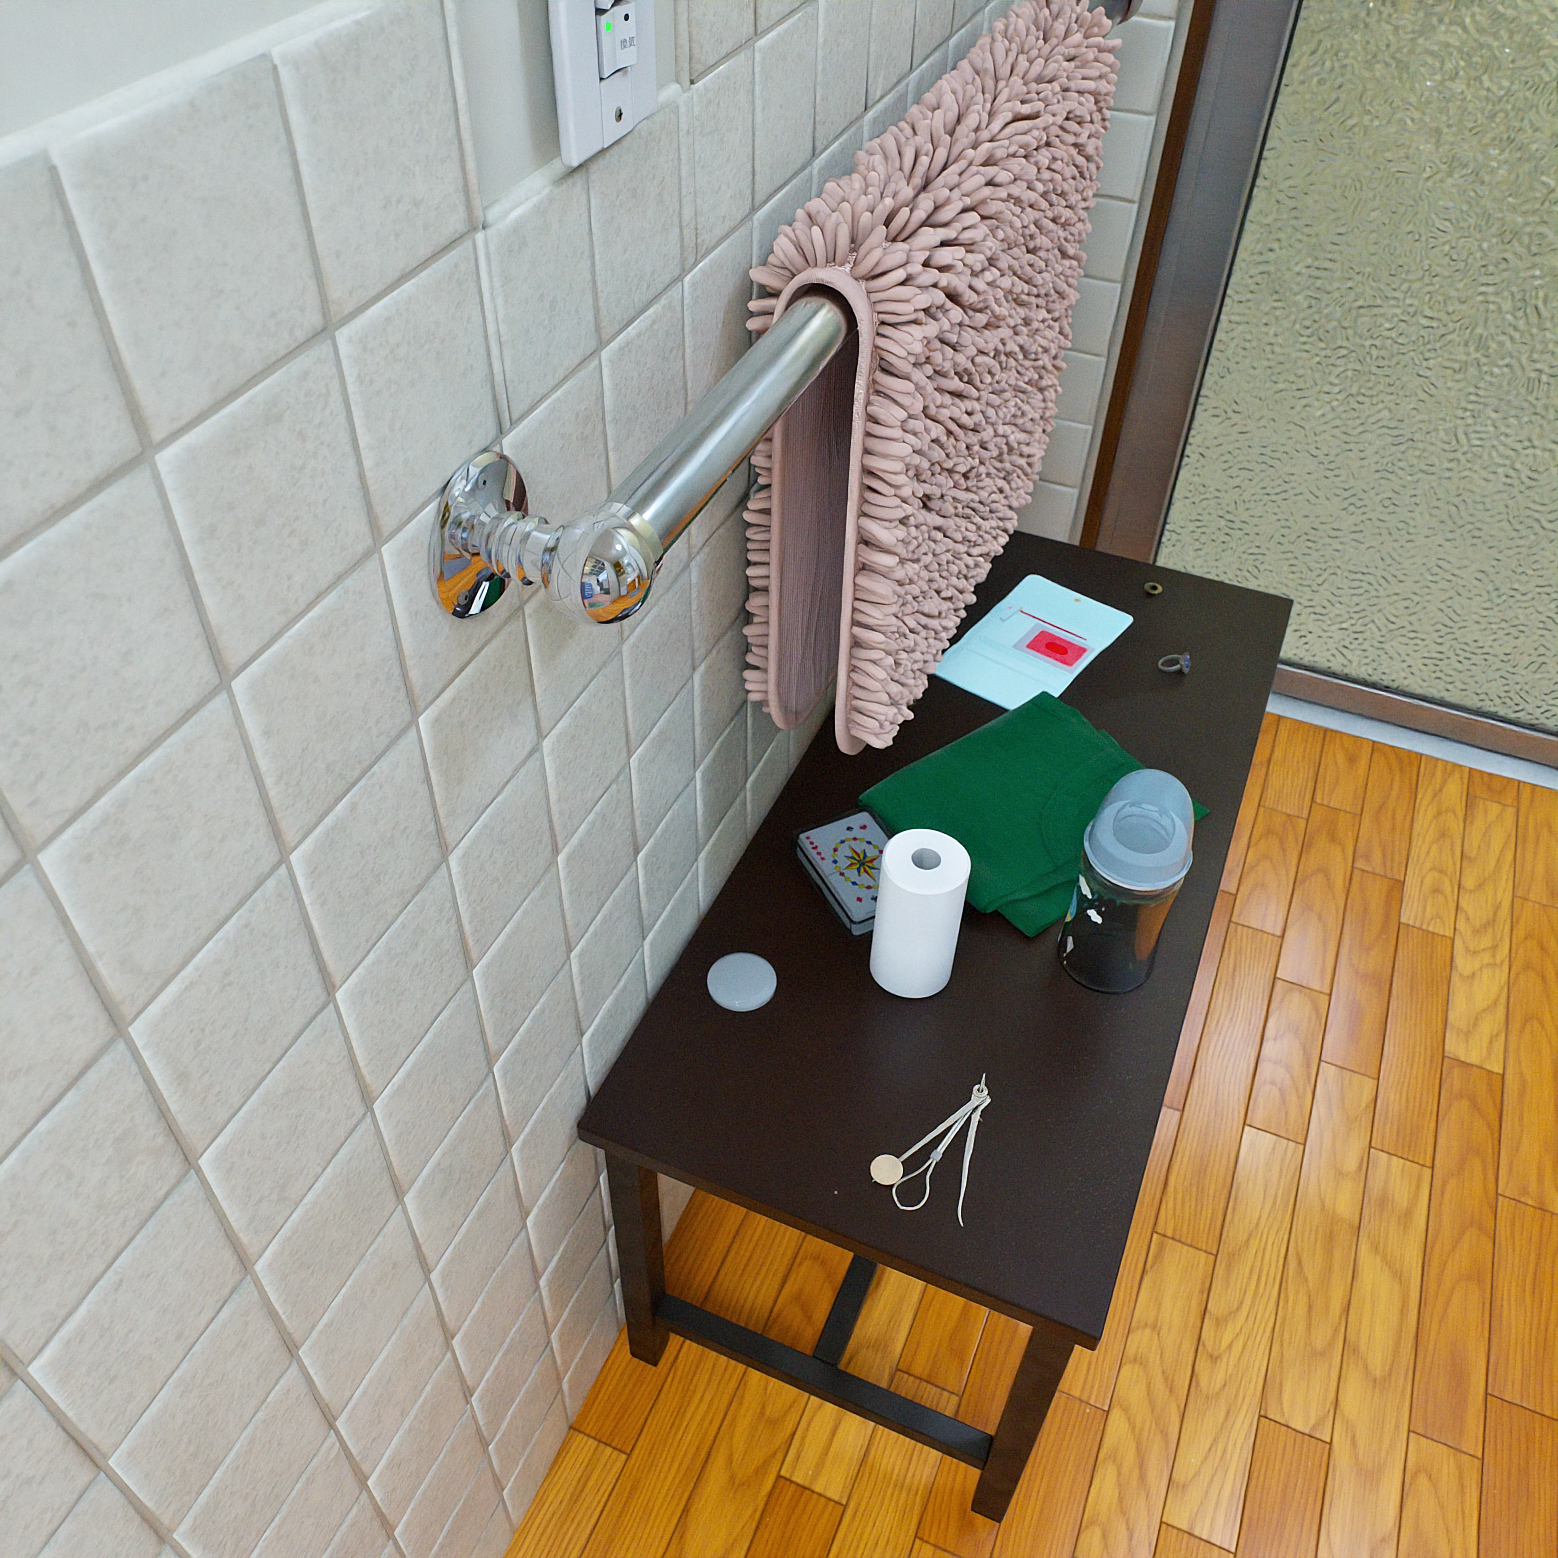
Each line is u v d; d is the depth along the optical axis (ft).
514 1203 2.627
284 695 1.507
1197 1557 3.291
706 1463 3.422
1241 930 4.696
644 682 2.462
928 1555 3.282
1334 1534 3.333
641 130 1.874
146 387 1.199
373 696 1.669
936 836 2.869
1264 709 3.736
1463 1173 4.045
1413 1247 3.874
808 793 3.465
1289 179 4.339
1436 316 4.424
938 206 2.383
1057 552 4.248
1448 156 4.124
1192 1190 3.988
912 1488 3.389
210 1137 1.623
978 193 2.457
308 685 1.542
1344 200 4.314
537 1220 2.776
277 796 1.551
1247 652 3.911
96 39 1.082
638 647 2.389
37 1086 1.328
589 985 2.656
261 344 1.314
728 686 2.903
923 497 2.830
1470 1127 4.157
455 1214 2.375
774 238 2.416
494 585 1.817
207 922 1.498
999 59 2.830
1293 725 5.462
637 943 2.846
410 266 1.492
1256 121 4.239
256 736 1.485
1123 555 5.415
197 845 1.444
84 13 1.065
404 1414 2.427
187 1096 1.557
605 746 2.383
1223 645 3.931
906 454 2.395
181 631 1.328
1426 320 4.444
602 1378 3.567
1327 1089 4.244
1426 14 3.920
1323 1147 4.098
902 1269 2.604
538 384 1.814
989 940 3.135
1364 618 5.210
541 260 1.731
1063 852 3.294
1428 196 4.213
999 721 3.607
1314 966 4.590
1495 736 5.274
